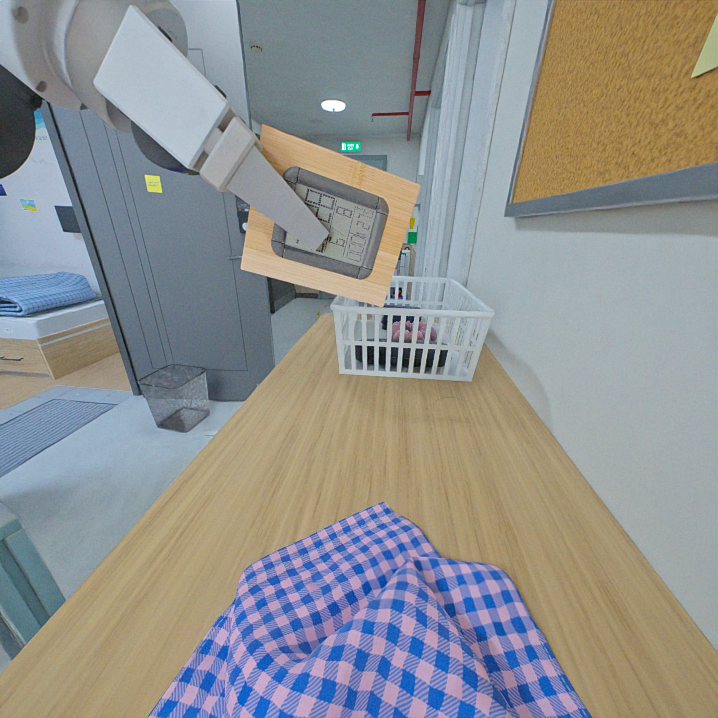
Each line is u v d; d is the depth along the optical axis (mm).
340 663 130
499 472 295
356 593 188
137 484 1533
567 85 357
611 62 284
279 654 146
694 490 194
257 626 163
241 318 1992
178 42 170
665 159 216
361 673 131
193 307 1972
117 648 172
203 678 159
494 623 174
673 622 189
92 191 1727
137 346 2092
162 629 179
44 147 2736
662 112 223
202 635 177
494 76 676
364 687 131
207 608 188
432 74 2682
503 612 178
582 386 307
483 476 290
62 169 1734
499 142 640
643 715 153
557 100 378
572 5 364
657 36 235
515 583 205
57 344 2508
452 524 243
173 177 1686
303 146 184
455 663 138
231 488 272
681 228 216
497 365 525
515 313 485
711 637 182
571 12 365
